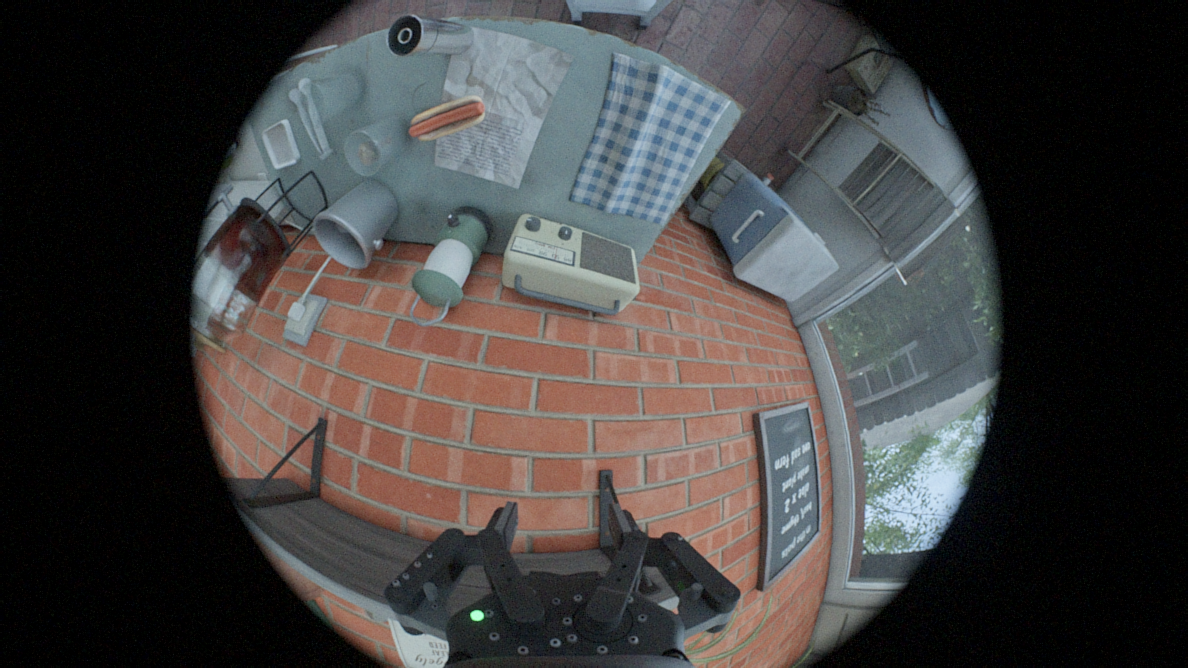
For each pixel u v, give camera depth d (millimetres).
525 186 331
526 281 362
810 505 374
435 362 324
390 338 305
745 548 292
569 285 374
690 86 178
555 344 424
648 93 188
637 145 254
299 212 209
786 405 568
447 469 250
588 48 143
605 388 410
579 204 371
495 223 396
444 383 314
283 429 117
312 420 166
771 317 798
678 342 527
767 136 707
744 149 811
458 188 315
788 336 785
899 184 243
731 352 583
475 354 358
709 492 356
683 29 350
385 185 265
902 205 262
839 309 668
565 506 281
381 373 272
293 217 209
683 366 496
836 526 341
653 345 497
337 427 191
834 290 672
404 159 236
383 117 156
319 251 290
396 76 110
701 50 422
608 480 308
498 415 323
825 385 666
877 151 281
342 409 211
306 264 258
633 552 71
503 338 390
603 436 362
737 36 311
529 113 220
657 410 420
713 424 444
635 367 453
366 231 240
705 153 268
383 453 216
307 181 166
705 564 55
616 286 380
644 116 214
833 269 573
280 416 123
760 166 873
